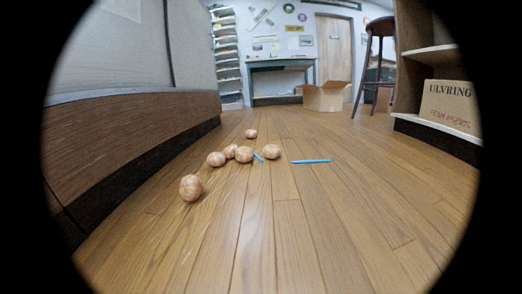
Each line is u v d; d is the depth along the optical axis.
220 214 0.209
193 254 0.138
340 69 2.354
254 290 0.099
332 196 0.222
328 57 2.270
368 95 2.290
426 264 0.062
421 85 0.421
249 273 0.118
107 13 0.118
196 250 0.145
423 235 0.096
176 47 0.407
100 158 0.167
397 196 0.179
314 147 0.442
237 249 0.149
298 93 2.149
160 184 0.297
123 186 0.233
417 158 0.274
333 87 1.132
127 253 0.117
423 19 0.252
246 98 2.631
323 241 0.145
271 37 2.080
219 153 0.368
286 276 0.111
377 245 0.117
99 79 0.159
